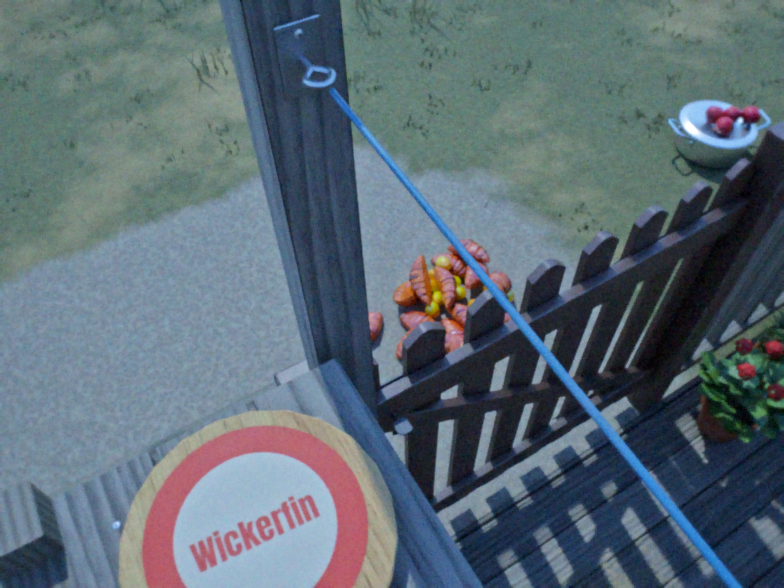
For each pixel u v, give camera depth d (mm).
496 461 1564
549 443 1668
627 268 1120
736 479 1747
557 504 1718
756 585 1570
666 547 1636
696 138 2471
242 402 841
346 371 675
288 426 522
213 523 475
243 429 520
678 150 2592
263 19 354
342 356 650
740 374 1538
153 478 495
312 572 455
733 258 1321
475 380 1158
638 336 1507
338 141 447
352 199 496
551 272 1015
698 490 1728
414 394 1007
